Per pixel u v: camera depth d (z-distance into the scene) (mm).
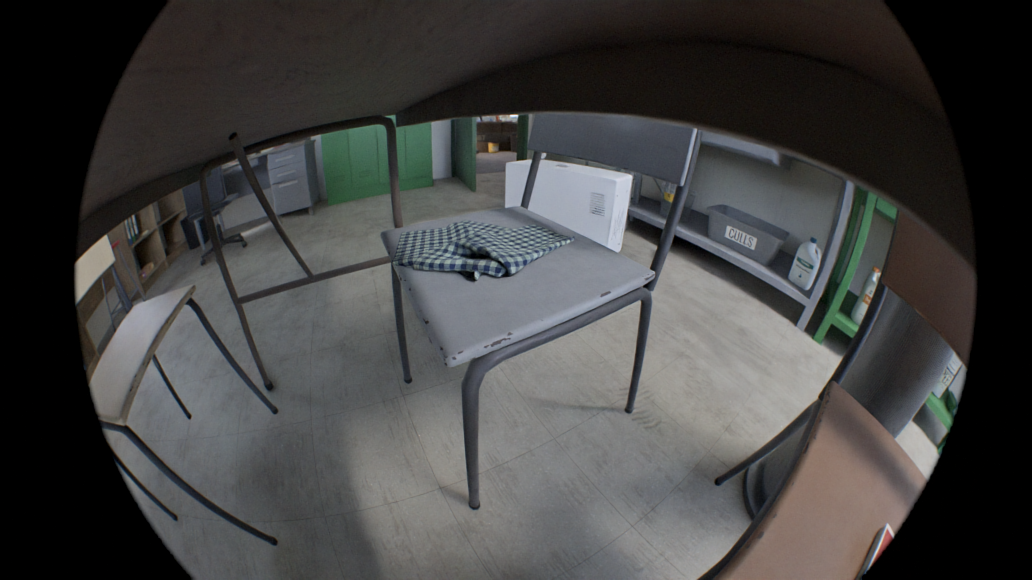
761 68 63
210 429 398
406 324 1011
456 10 79
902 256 110
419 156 2799
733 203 1781
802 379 711
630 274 436
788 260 1324
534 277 417
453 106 313
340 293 1154
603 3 68
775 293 1288
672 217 421
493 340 300
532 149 663
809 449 140
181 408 344
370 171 2585
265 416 541
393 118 2455
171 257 1299
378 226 1919
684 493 473
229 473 323
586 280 415
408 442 602
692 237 1509
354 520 383
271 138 423
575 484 533
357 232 1819
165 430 256
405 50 125
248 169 243
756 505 366
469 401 316
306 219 2144
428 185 3032
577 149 549
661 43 95
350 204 2501
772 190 1461
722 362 857
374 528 381
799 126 60
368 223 1981
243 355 714
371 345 895
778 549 72
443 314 332
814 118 53
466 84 271
